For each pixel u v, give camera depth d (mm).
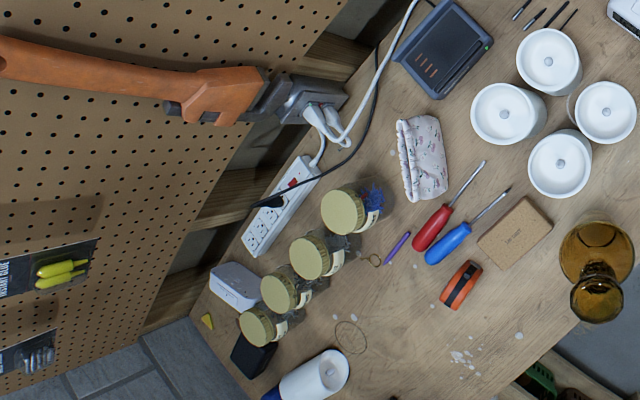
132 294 282
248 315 406
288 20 363
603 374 1251
